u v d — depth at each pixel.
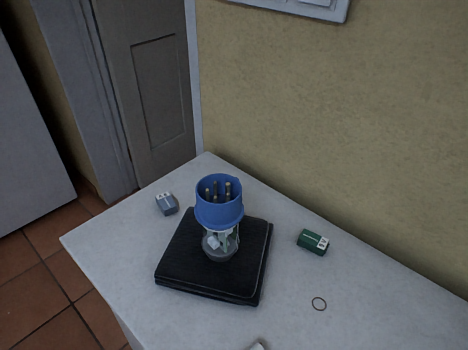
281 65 0.484
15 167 1.406
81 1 1.176
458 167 0.378
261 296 0.438
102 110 1.446
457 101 0.346
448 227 0.422
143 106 1.568
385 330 0.403
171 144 1.823
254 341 0.392
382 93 0.397
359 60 0.397
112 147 1.582
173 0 1.402
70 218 1.664
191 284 0.431
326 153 0.505
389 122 0.409
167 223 0.542
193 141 1.954
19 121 1.331
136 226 0.537
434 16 0.325
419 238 0.461
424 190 0.420
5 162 1.366
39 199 1.563
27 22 1.208
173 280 0.436
